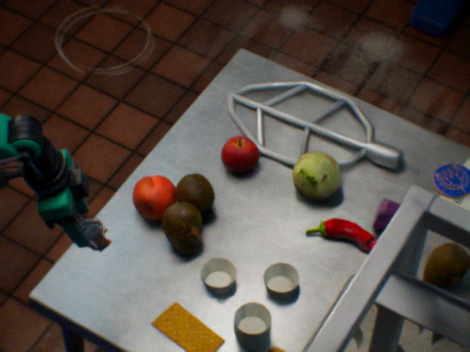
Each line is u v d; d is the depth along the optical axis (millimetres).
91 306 2009
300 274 2066
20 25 3786
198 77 3648
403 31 3817
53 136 3468
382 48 3756
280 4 3883
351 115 2323
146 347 1958
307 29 3805
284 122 2305
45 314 2030
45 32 3766
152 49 3723
